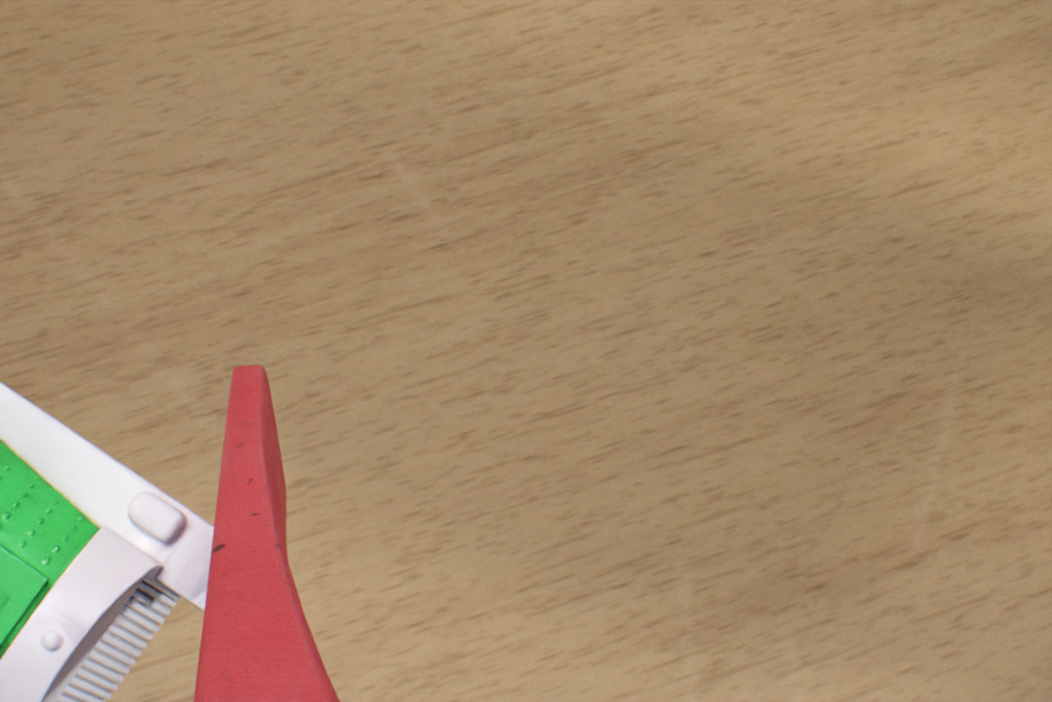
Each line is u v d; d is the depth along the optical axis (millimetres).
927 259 684
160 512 292
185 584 295
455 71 686
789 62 702
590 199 676
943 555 650
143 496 293
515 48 691
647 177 681
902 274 681
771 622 636
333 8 688
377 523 631
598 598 632
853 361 668
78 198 655
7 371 633
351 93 678
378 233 663
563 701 620
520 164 677
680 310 667
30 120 661
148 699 605
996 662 640
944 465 660
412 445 641
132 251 651
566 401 652
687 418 655
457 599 626
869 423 662
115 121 665
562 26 696
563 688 621
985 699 636
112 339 640
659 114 690
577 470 644
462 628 623
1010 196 695
